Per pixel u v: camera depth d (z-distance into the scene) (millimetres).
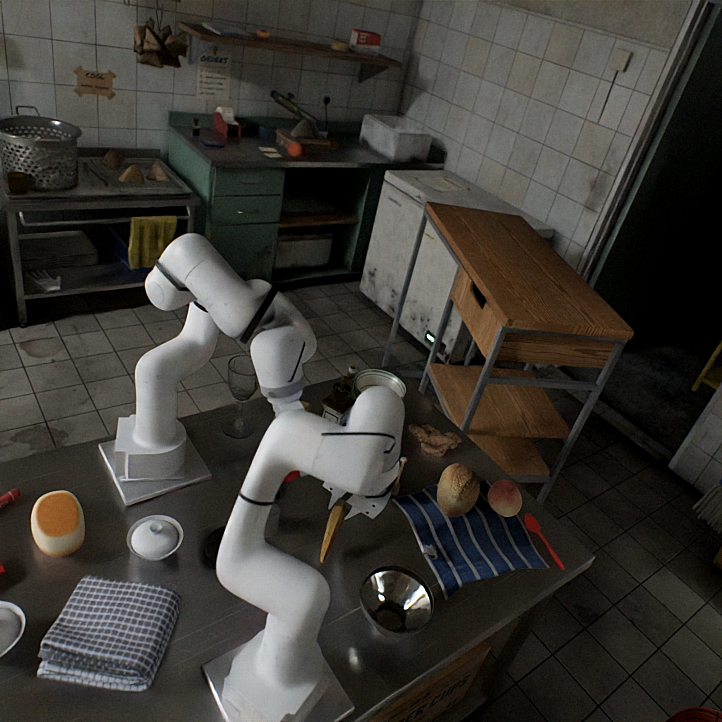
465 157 3887
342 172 3962
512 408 2447
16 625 935
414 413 1694
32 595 1028
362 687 1023
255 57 3487
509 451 2568
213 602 1091
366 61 3593
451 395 2427
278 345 977
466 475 1401
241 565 833
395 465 1059
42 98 2969
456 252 2399
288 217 3679
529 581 1290
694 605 2424
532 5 3319
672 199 3510
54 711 892
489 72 3623
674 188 3446
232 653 1009
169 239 3065
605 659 2126
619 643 2195
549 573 1321
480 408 2396
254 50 3462
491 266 2293
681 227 3824
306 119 3674
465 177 3917
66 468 1267
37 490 1206
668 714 2006
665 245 3819
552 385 2175
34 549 1099
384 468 982
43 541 1063
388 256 3679
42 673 916
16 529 1124
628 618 2297
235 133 3453
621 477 3011
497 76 3583
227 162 3087
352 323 3687
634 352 4223
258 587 824
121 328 3118
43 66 2900
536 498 2743
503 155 3649
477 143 3790
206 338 1235
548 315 2040
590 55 3107
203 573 1134
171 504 1250
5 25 2729
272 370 987
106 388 2716
